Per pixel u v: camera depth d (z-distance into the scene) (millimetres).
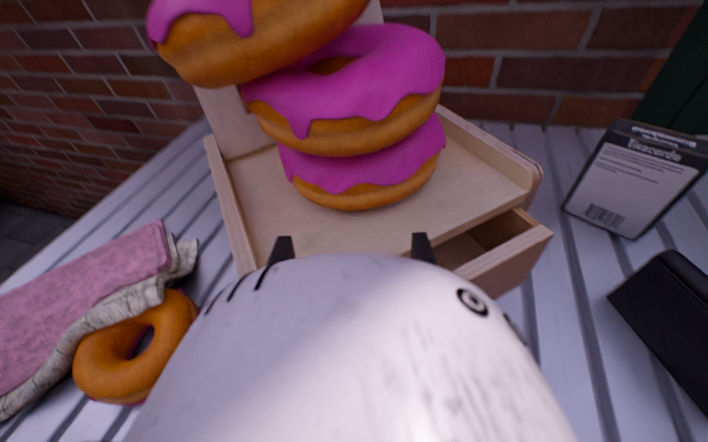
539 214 348
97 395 233
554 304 274
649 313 237
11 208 1927
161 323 264
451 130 208
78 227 422
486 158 188
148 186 471
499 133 466
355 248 154
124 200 455
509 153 174
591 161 295
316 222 170
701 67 629
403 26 154
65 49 785
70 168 1292
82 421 250
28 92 981
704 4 574
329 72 165
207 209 418
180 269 338
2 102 1078
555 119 526
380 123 122
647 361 235
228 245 367
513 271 172
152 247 358
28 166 1422
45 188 1560
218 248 366
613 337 250
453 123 204
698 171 242
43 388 257
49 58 830
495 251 157
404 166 150
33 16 738
